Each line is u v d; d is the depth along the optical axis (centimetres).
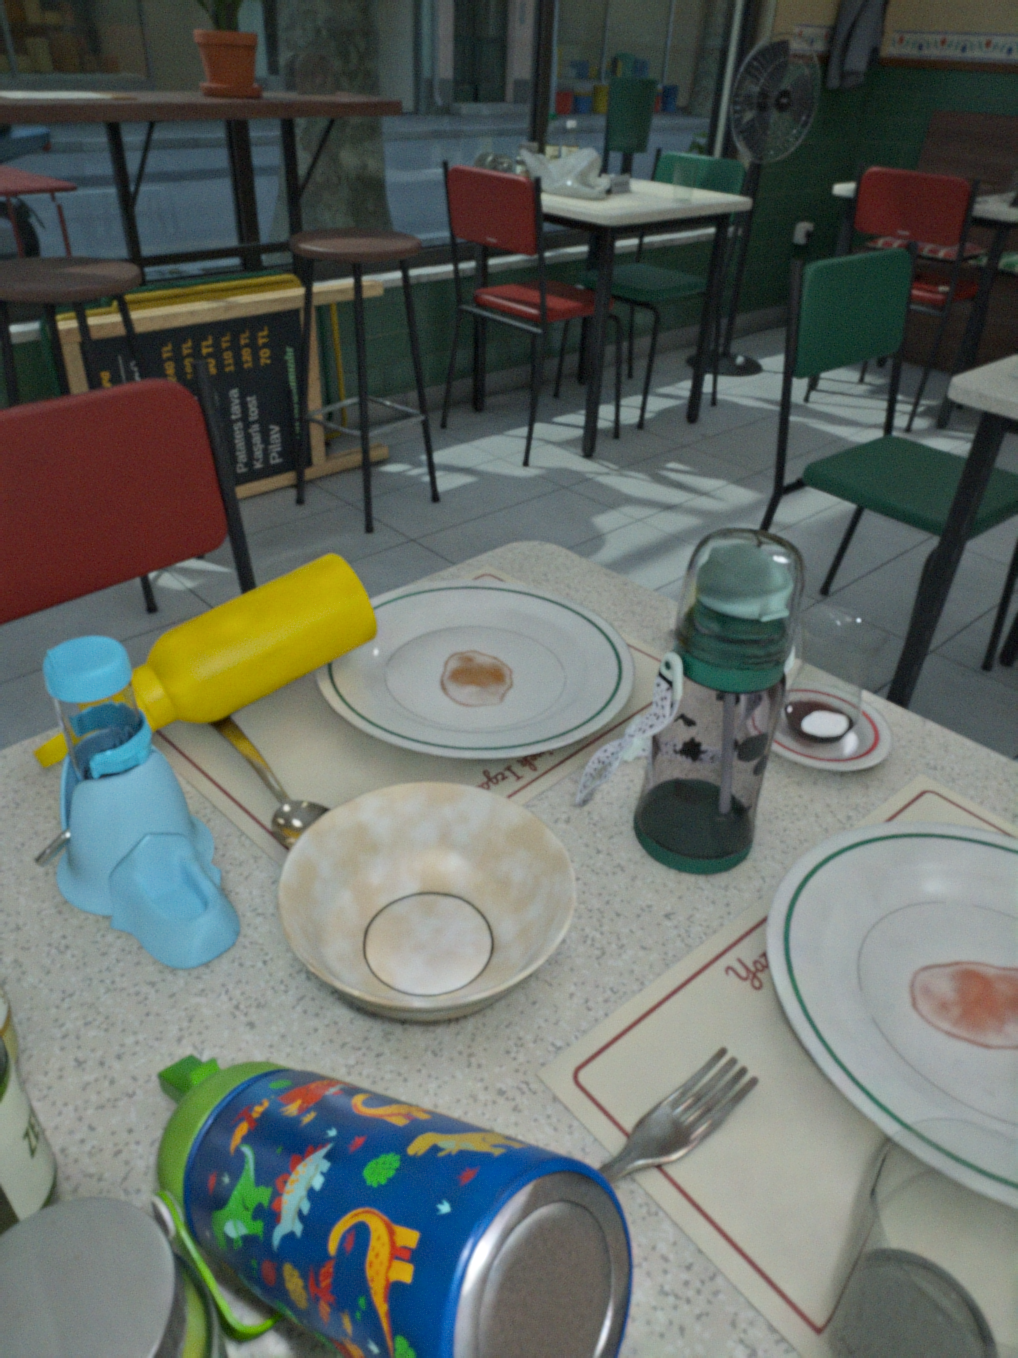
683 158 332.6
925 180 309.0
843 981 48.5
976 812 61.4
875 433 343.3
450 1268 23.5
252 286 260.2
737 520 275.9
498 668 72.0
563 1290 25.5
